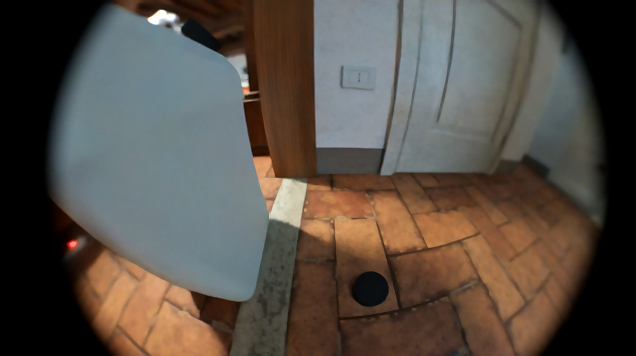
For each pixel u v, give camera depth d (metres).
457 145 0.536
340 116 0.486
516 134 0.455
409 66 0.359
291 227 0.389
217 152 0.158
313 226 0.395
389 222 0.401
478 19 0.203
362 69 0.384
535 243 0.193
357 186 0.554
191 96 0.097
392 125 0.485
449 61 0.341
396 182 0.574
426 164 0.601
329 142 0.545
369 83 0.410
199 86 0.106
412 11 0.245
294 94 0.410
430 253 0.297
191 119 0.105
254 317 0.182
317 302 0.224
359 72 0.391
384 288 0.224
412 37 0.299
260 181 0.576
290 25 0.283
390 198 0.492
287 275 0.271
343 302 0.223
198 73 0.100
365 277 0.249
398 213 0.429
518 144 0.492
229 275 0.151
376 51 0.352
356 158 0.585
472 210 0.402
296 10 0.255
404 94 0.417
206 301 0.183
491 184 0.536
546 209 0.287
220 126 0.161
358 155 0.577
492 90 0.360
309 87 0.398
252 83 0.594
